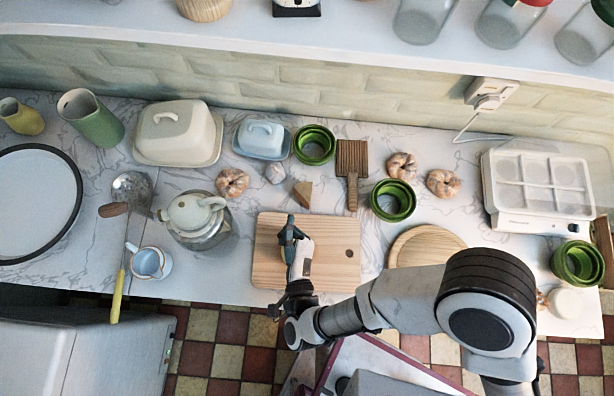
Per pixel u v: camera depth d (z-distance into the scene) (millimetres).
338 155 888
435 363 1537
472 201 871
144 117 827
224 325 1558
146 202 825
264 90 848
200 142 794
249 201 851
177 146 791
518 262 365
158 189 853
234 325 1560
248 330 1558
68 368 776
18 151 799
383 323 442
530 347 348
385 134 926
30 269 781
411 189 804
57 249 798
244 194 857
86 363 857
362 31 399
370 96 831
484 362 379
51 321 870
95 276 781
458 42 399
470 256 382
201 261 800
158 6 401
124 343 1050
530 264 824
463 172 897
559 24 416
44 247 727
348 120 937
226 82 832
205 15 383
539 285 809
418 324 412
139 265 778
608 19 331
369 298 455
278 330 1562
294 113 938
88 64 817
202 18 386
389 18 407
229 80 826
